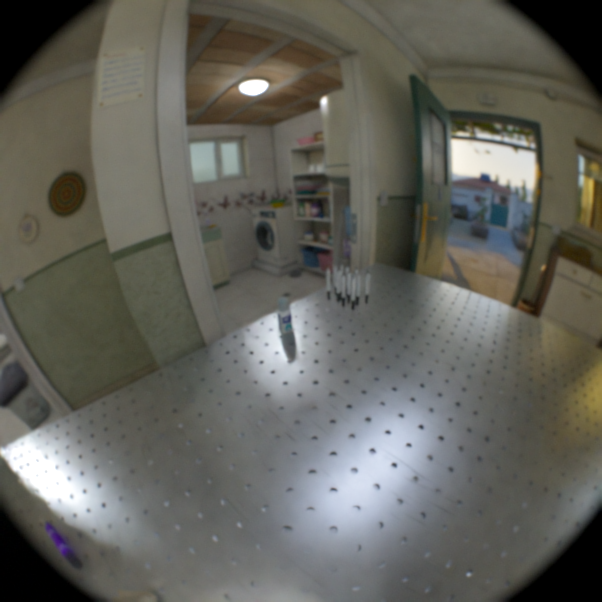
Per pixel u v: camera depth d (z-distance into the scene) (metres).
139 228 0.449
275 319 0.742
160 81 0.299
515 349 0.470
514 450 0.234
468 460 0.262
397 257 1.548
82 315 1.069
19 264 0.606
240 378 0.519
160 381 0.503
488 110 0.958
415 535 0.175
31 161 0.444
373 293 0.852
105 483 0.225
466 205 8.018
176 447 0.342
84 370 1.130
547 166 0.795
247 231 3.349
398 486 0.262
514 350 0.468
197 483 0.281
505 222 6.932
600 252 0.599
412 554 0.146
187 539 0.180
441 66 0.941
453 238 4.946
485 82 0.794
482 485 0.207
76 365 1.074
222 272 2.925
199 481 0.285
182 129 0.416
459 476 0.242
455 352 0.519
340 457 0.330
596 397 0.184
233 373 0.534
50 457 0.206
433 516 0.195
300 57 0.987
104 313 1.199
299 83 1.465
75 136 0.625
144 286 0.505
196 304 0.627
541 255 1.158
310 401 0.450
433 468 0.273
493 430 0.294
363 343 0.603
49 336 0.877
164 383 0.498
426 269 1.585
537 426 0.248
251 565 0.157
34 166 0.480
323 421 0.403
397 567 0.133
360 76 0.729
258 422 0.408
